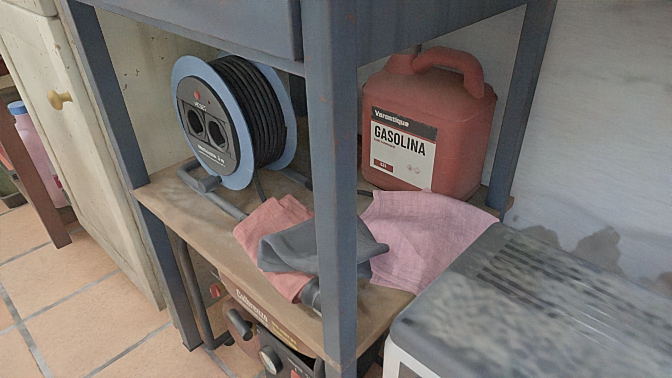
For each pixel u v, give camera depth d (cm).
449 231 56.5
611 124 54.1
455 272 42.5
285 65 29.1
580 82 54.5
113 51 66.3
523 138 57.9
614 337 35.9
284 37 26.7
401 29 31.6
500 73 61.3
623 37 49.4
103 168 72.3
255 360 83.7
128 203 78.0
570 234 64.4
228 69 57.5
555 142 60.0
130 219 79.4
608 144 55.4
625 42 49.4
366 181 70.2
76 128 75.7
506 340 35.9
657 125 50.7
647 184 54.2
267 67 58.7
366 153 66.4
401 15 31.0
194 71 57.6
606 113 54.0
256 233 57.5
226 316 83.6
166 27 38.5
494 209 63.3
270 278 51.5
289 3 25.2
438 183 58.9
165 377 88.3
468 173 60.3
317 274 47.4
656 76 48.8
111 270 114.0
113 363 91.2
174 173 73.3
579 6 51.1
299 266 49.5
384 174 65.6
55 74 69.8
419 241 55.1
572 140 58.3
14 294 107.7
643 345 35.3
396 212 61.2
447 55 54.7
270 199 59.9
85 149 77.8
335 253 34.6
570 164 59.9
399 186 64.4
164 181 71.2
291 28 26.0
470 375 33.6
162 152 78.7
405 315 38.3
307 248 53.1
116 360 91.9
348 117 28.9
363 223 57.6
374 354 81.8
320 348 44.7
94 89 60.6
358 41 28.7
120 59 67.4
